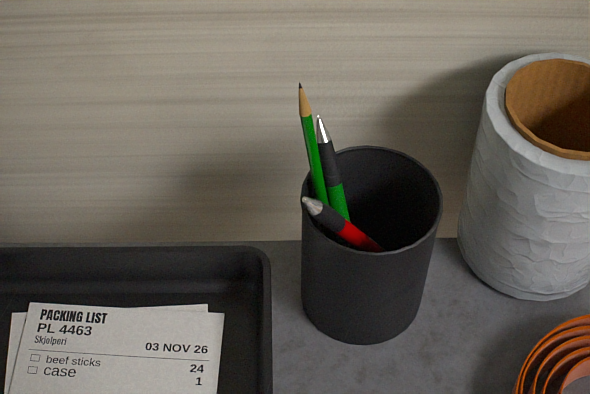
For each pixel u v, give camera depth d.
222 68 0.606
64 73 0.605
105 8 0.566
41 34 0.579
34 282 0.620
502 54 0.602
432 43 0.594
